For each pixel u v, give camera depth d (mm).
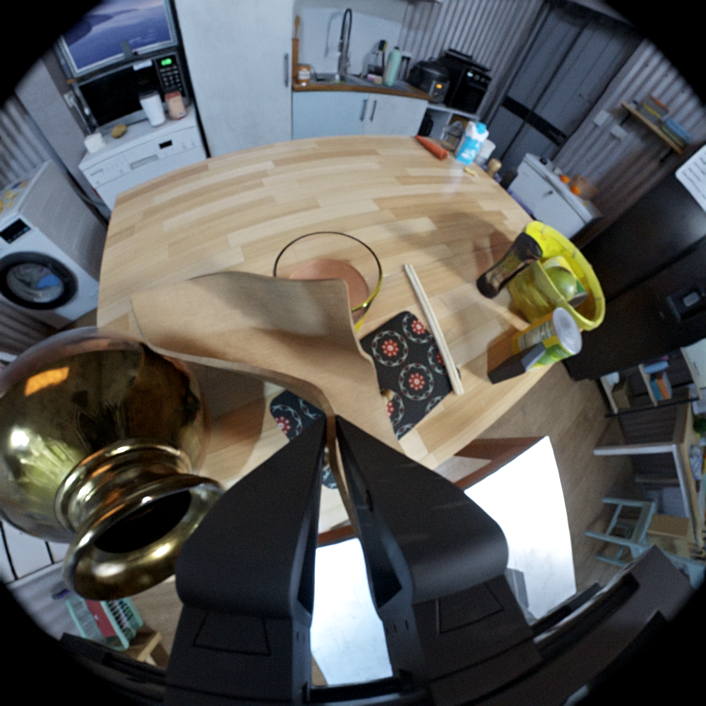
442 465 1130
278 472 52
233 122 868
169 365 152
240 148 1029
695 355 669
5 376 54
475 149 559
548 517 266
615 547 974
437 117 1490
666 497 948
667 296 662
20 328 716
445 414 304
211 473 232
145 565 97
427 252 409
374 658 162
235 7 370
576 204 1044
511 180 589
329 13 669
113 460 93
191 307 179
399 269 381
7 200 376
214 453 242
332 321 156
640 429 1255
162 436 132
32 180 439
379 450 66
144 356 131
